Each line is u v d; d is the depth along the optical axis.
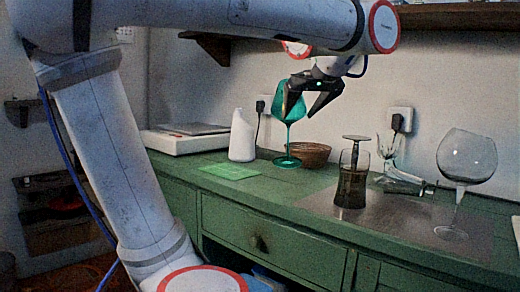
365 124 1.114
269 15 0.314
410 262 0.575
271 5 0.309
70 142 1.772
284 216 0.754
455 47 0.863
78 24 0.235
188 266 0.424
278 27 0.333
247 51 1.456
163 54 1.942
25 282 1.582
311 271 0.747
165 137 1.205
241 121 1.141
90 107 0.348
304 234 0.750
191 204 1.058
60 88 0.332
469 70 0.845
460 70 0.864
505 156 0.800
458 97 0.880
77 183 0.459
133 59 2.003
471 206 0.743
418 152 0.992
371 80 1.075
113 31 0.363
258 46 1.408
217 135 1.316
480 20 0.688
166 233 0.438
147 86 2.117
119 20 0.251
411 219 0.670
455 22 0.753
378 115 1.075
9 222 1.536
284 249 0.799
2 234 1.508
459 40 0.851
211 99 1.669
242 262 1.228
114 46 0.358
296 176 1.003
